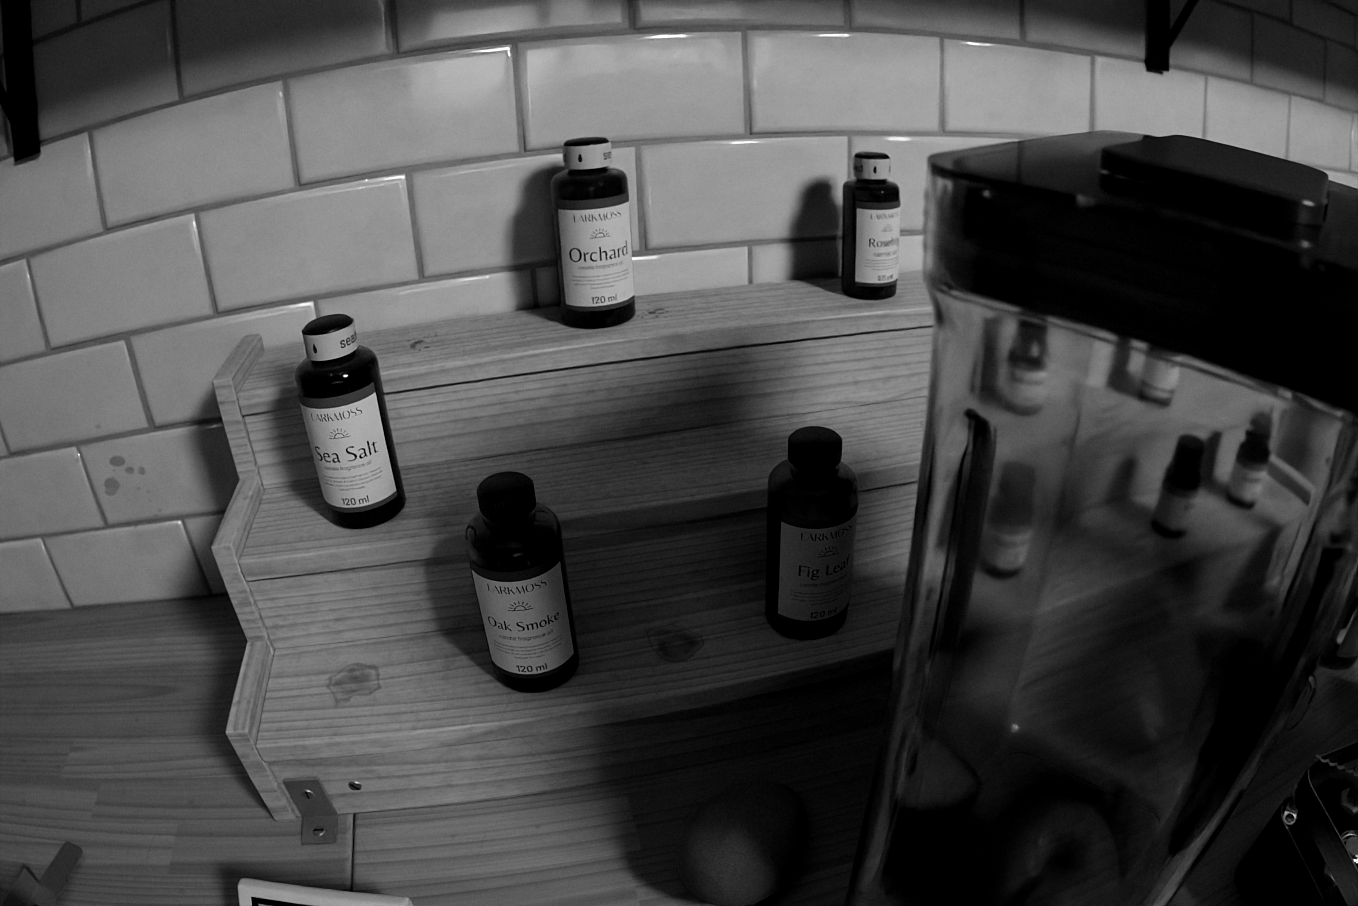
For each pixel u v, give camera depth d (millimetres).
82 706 473
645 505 459
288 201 490
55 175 431
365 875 380
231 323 514
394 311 541
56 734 443
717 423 539
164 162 453
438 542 438
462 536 440
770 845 347
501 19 472
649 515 460
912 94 552
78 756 429
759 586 499
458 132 499
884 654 443
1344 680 433
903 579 496
